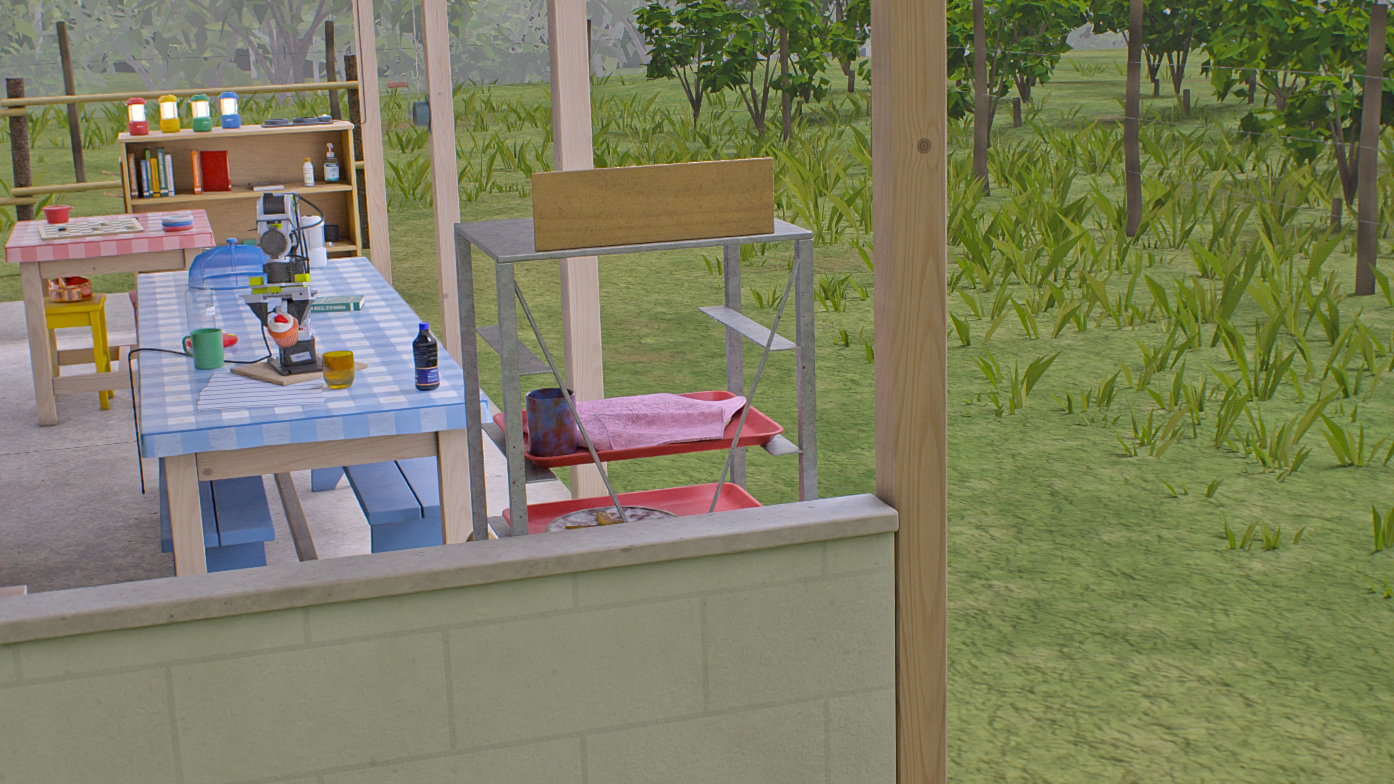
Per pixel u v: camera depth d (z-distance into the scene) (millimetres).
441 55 7109
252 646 2638
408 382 4568
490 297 10149
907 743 2998
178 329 5357
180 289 6045
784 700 2909
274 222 4351
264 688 2656
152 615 2566
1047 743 4218
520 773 2803
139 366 4877
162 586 2632
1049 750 4181
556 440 2927
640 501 3246
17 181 11161
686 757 2880
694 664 2849
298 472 6610
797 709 2920
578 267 5063
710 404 3149
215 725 2647
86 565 5635
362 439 4385
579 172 2743
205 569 4325
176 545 4292
